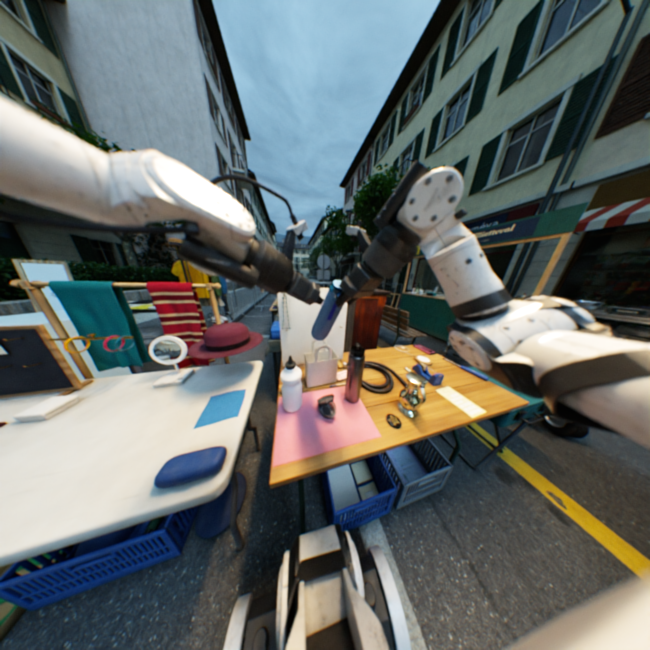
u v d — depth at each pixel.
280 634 0.266
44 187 0.105
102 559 0.526
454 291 0.241
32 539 0.284
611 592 0.054
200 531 0.665
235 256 0.216
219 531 0.667
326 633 0.245
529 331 0.192
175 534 0.604
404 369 0.856
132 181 0.124
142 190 0.126
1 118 0.089
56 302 2.067
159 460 0.409
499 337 0.204
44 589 0.499
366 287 0.323
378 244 0.263
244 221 0.199
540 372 0.166
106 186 0.121
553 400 0.151
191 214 0.151
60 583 0.509
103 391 0.638
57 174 0.105
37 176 0.101
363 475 0.879
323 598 0.270
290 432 0.489
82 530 0.296
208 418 0.531
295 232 0.275
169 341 0.677
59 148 0.104
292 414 0.553
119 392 0.635
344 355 0.991
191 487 0.359
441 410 0.592
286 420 0.530
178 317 0.762
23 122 0.095
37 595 0.500
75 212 0.123
